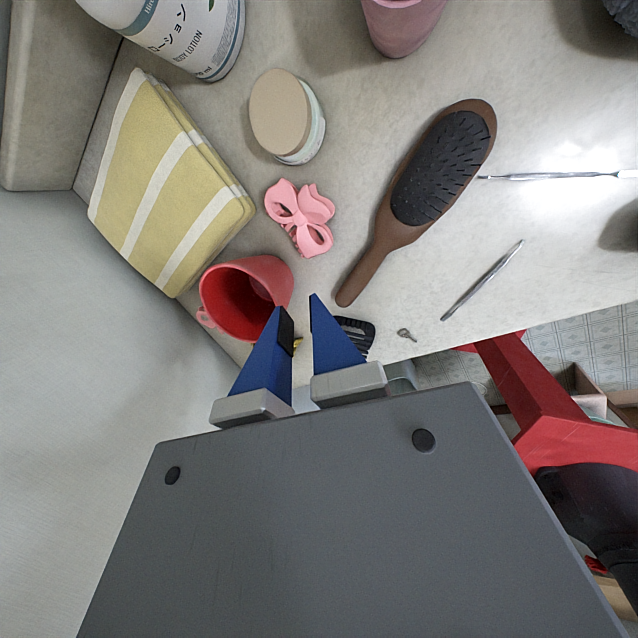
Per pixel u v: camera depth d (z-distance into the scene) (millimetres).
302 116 177
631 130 169
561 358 1036
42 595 210
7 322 250
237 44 196
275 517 63
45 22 183
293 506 63
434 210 213
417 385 1100
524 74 169
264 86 173
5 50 195
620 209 194
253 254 319
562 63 161
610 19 147
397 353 345
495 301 263
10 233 276
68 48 204
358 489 59
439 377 1292
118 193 270
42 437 242
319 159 234
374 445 64
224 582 58
